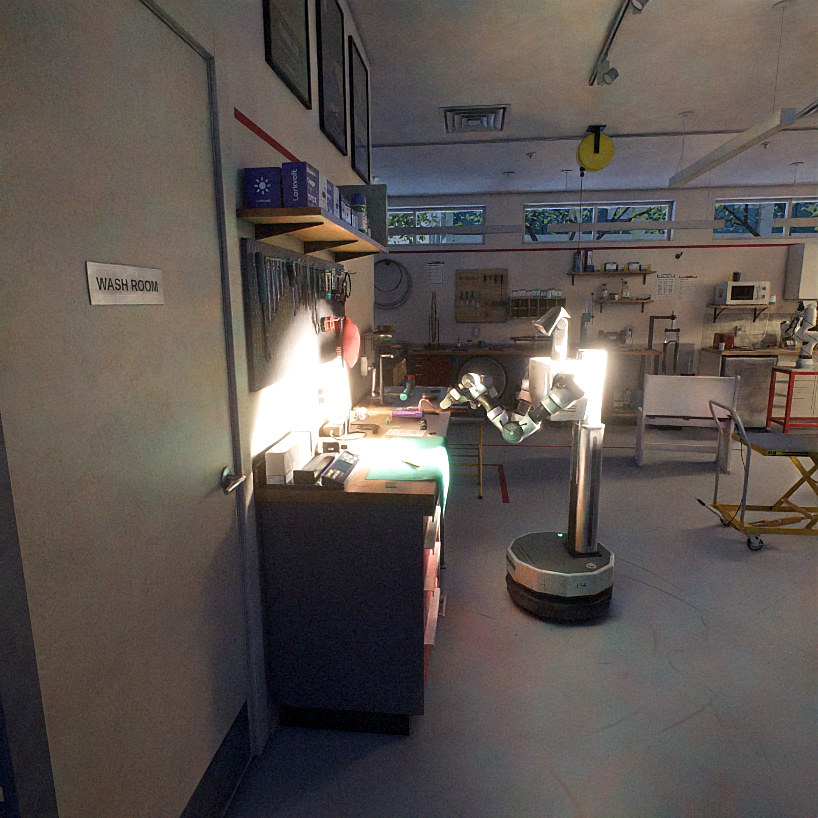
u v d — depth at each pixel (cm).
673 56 373.3
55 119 97.6
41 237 94.7
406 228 639.6
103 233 110.6
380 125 488.1
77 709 104.8
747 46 361.0
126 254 118.0
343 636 193.9
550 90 422.2
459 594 297.0
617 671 234.2
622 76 400.6
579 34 347.4
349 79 322.6
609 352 659.4
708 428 674.6
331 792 177.6
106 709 113.2
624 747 194.4
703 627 265.1
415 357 688.4
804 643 252.1
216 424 160.5
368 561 187.7
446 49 364.7
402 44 358.8
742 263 685.0
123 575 118.3
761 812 169.3
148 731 128.2
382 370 335.0
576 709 212.7
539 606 269.7
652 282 700.2
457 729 203.3
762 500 431.7
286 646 197.1
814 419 629.8
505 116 467.7
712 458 547.1
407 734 200.3
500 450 583.5
